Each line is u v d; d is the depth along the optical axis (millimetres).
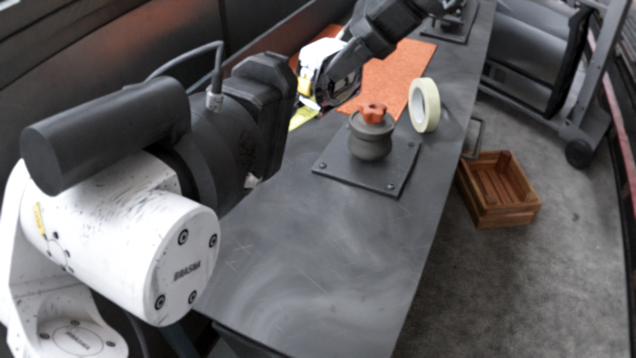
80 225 172
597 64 1846
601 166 2123
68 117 160
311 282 599
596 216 1835
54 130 151
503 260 1673
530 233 1777
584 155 2014
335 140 827
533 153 2209
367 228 674
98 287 176
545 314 1460
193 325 1343
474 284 1593
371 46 428
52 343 194
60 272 227
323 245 649
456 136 855
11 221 185
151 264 162
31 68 573
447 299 1548
